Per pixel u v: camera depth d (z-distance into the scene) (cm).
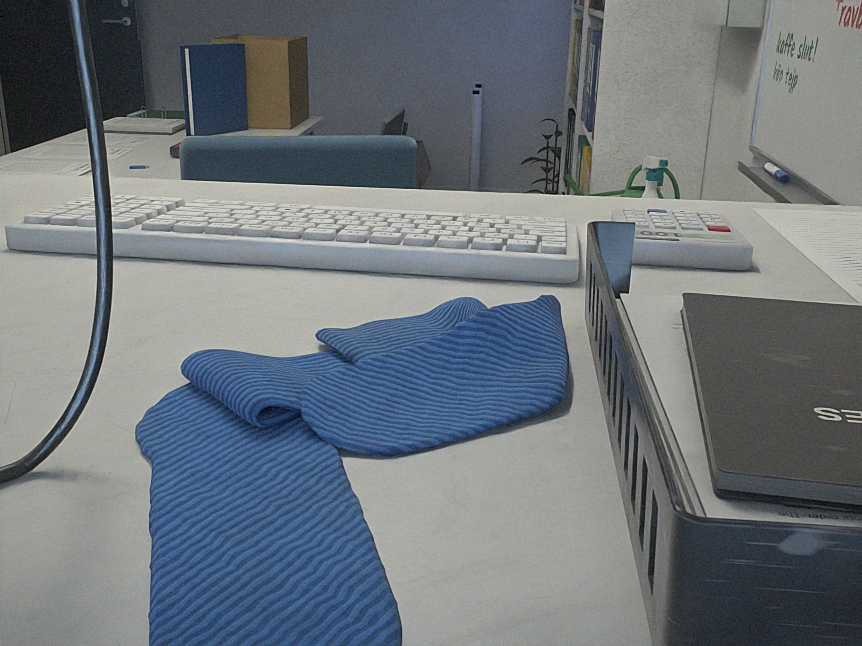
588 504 38.3
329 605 31.1
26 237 70.9
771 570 25.7
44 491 38.4
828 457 34.2
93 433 43.3
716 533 25.4
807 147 172.1
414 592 32.5
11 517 36.5
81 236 70.3
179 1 571.7
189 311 59.4
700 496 33.7
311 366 50.3
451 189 596.3
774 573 25.8
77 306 59.9
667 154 266.4
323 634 29.8
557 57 564.2
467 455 42.1
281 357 51.1
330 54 574.9
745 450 34.6
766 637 26.6
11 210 83.6
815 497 33.2
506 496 38.8
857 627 26.2
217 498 37.4
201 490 37.9
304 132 355.0
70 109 583.3
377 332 53.3
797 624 26.3
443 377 48.2
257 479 38.9
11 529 35.7
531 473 40.6
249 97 352.7
